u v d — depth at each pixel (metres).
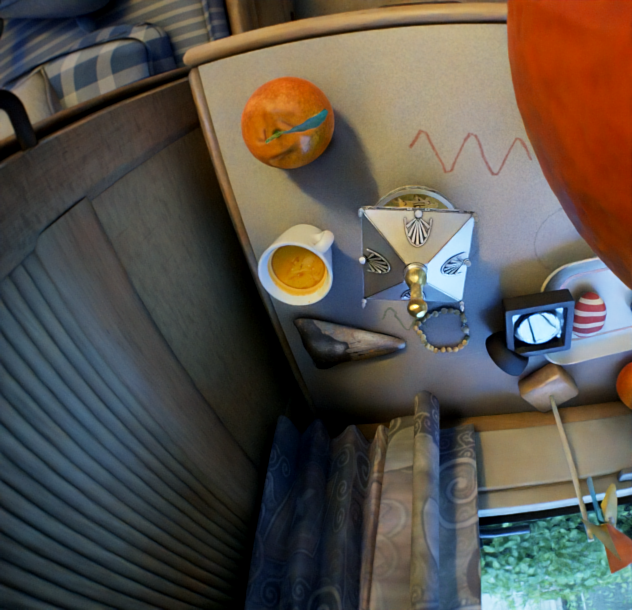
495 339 0.405
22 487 0.126
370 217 0.255
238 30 0.496
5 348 0.127
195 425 0.293
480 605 0.313
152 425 0.247
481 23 0.232
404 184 0.316
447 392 0.506
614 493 0.377
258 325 0.461
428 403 0.419
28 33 0.353
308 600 0.315
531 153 0.299
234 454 0.353
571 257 0.370
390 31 0.232
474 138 0.290
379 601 0.305
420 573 0.289
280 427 0.447
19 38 0.353
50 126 0.177
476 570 0.342
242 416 0.396
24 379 0.139
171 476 0.259
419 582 0.283
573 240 0.357
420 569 0.292
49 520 0.136
